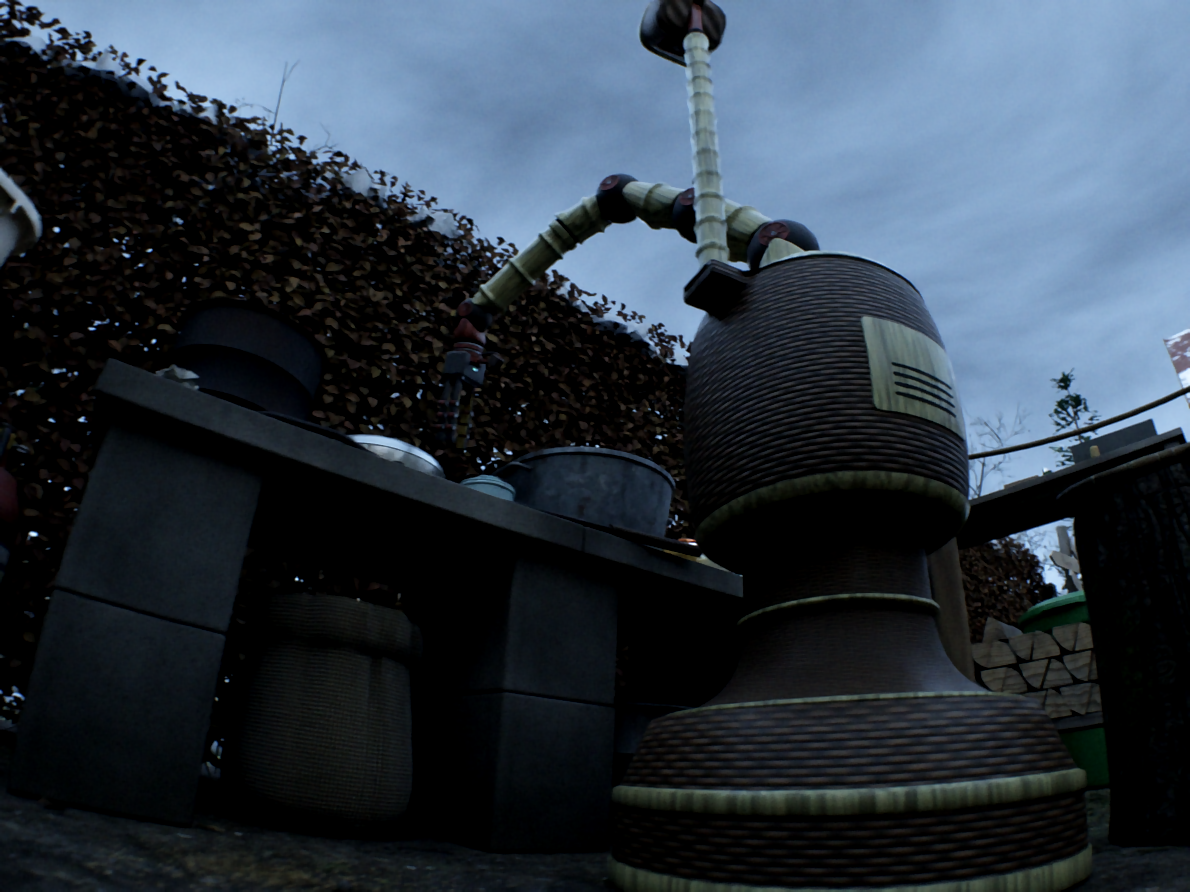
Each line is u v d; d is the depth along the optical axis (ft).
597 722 3.401
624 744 3.797
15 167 4.213
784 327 2.639
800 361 2.533
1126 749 2.219
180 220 6.872
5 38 4.207
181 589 2.386
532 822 2.964
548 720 3.226
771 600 2.521
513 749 3.050
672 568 3.992
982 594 13.067
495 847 2.804
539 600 3.461
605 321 8.083
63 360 4.221
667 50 4.415
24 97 4.295
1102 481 2.608
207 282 5.005
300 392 3.550
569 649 3.471
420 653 3.376
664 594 4.274
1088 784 6.299
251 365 3.283
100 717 2.017
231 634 4.803
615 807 2.264
